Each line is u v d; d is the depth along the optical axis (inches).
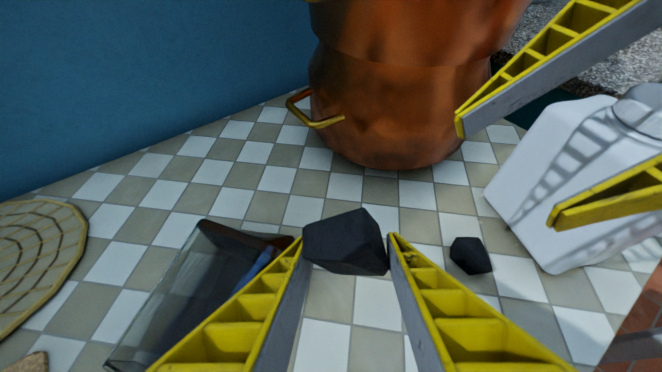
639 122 7.60
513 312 10.48
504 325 2.53
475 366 2.10
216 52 15.92
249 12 15.64
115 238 12.75
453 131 12.52
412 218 13.28
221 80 17.14
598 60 4.56
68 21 11.62
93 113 14.19
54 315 10.60
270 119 18.63
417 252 4.15
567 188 9.62
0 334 9.92
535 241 11.32
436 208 13.65
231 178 15.12
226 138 17.37
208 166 15.75
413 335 3.12
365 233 4.20
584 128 8.80
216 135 17.57
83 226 12.90
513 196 11.96
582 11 4.43
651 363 34.70
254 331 2.78
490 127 17.79
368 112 11.65
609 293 10.92
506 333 2.53
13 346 9.95
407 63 9.80
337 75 12.04
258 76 18.52
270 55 18.09
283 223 13.17
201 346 2.80
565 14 4.50
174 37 14.21
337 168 15.54
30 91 12.28
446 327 2.59
